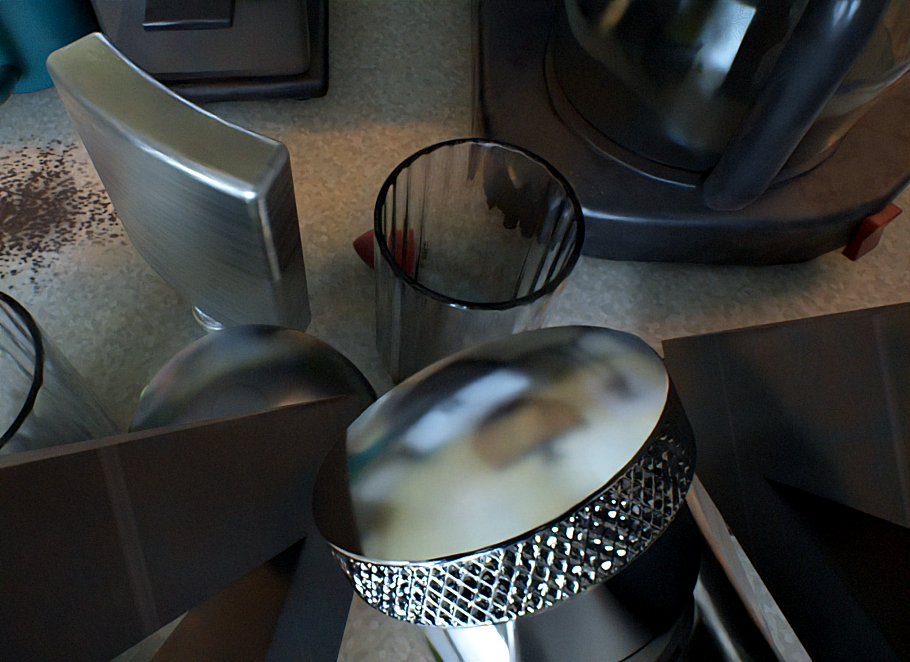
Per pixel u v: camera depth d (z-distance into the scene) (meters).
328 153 0.383
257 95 0.389
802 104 0.208
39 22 0.380
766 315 0.325
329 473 0.053
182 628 0.052
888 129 0.318
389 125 0.390
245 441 0.050
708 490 0.061
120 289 0.351
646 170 0.311
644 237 0.314
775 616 0.268
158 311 0.344
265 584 0.053
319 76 0.386
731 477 0.055
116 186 0.275
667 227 0.307
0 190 0.383
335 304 0.340
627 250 0.324
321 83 0.385
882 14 0.187
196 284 0.293
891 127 0.319
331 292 0.343
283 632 0.050
